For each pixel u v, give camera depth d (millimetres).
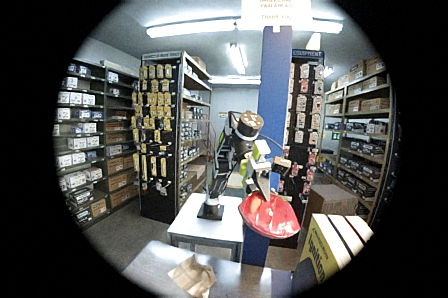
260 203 301
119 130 2233
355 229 333
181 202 2178
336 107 2912
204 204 838
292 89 1442
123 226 1885
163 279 426
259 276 471
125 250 1494
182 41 2287
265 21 429
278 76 441
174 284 414
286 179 1680
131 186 2564
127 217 2090
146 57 1892
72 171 1768
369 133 1848
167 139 1931
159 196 2051
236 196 3082
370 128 1853
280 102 448
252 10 433
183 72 1891
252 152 341
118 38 1985
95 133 1802
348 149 2350
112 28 1711
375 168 1773
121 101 2542
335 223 365
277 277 466
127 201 2420
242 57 2806
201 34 2063
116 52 2275
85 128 1684
